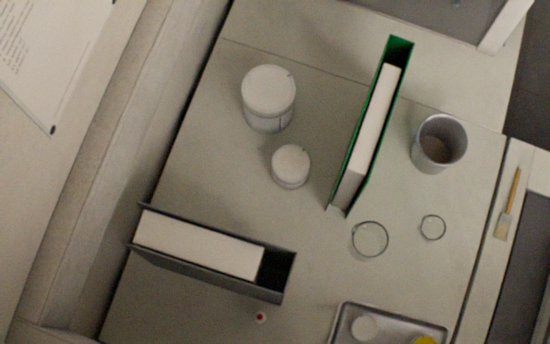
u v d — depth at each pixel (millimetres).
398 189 1410
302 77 1476
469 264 1367
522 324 1332
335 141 1437
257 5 1523
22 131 751
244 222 1391
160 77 1082
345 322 1334
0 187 738
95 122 962
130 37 998
